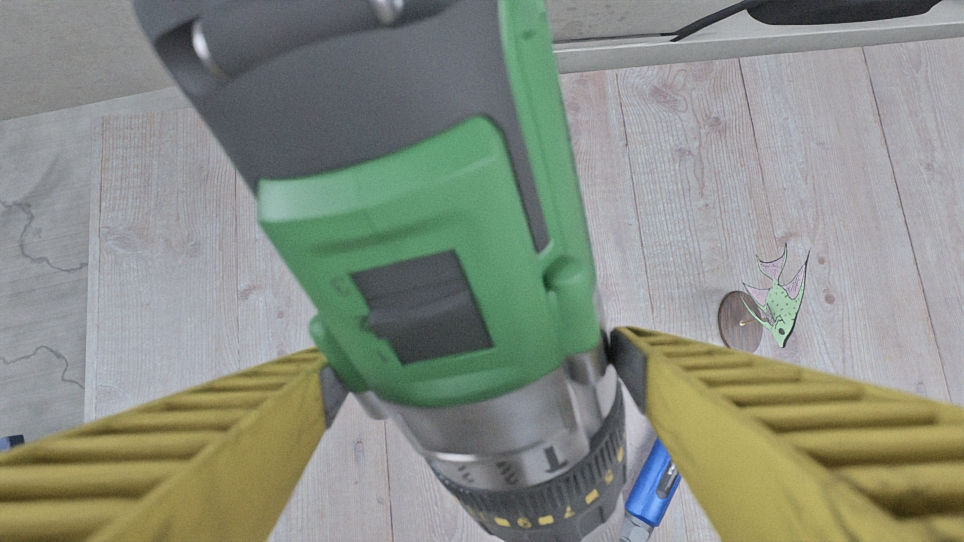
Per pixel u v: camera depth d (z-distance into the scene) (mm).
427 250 71
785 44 888
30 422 1319
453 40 58
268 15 53
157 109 1467
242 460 63
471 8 58
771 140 684
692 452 73
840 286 651
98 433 69
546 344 85
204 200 668
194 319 642
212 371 631
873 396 68
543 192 77
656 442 595
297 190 67
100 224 662
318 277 74
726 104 693
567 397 95
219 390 87
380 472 611
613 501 137
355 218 65
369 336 82
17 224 1408
